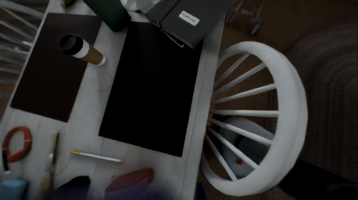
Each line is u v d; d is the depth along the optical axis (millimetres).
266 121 957
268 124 953
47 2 1571
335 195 247
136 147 332
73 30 435
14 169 378
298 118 154
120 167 329
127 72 373
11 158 360
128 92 361
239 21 1140
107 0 315
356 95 899
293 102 161
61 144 368
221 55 410
